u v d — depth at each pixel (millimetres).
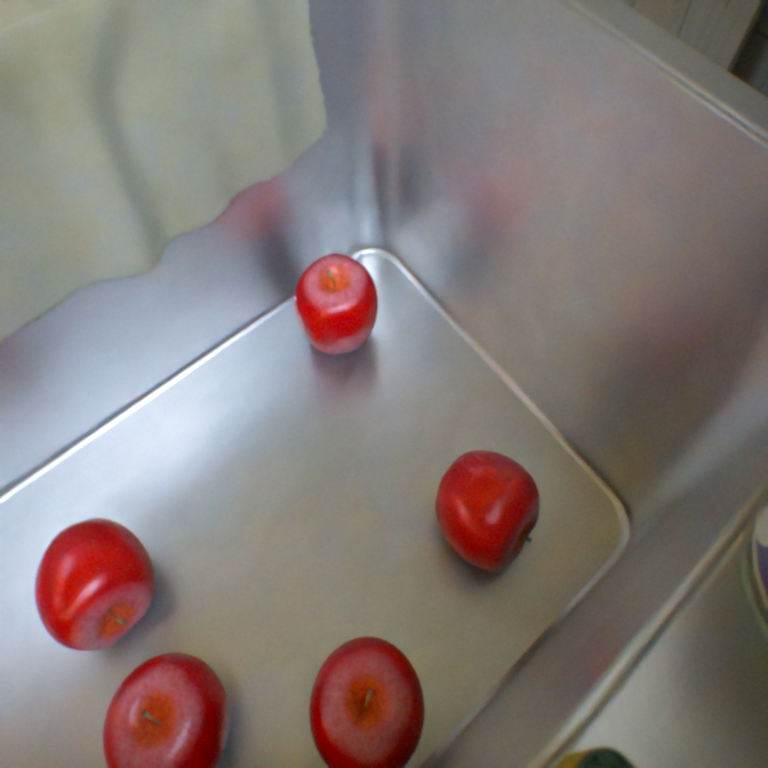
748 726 189
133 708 409
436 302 665
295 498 562
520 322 560
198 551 538
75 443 580
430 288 665
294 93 500
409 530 549
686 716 190
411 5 477
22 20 346
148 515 552
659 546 353
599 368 501
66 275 464
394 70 530
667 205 377
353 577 529
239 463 577
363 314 577
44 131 392
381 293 672
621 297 444
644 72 347
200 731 406
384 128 578
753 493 228
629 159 383
